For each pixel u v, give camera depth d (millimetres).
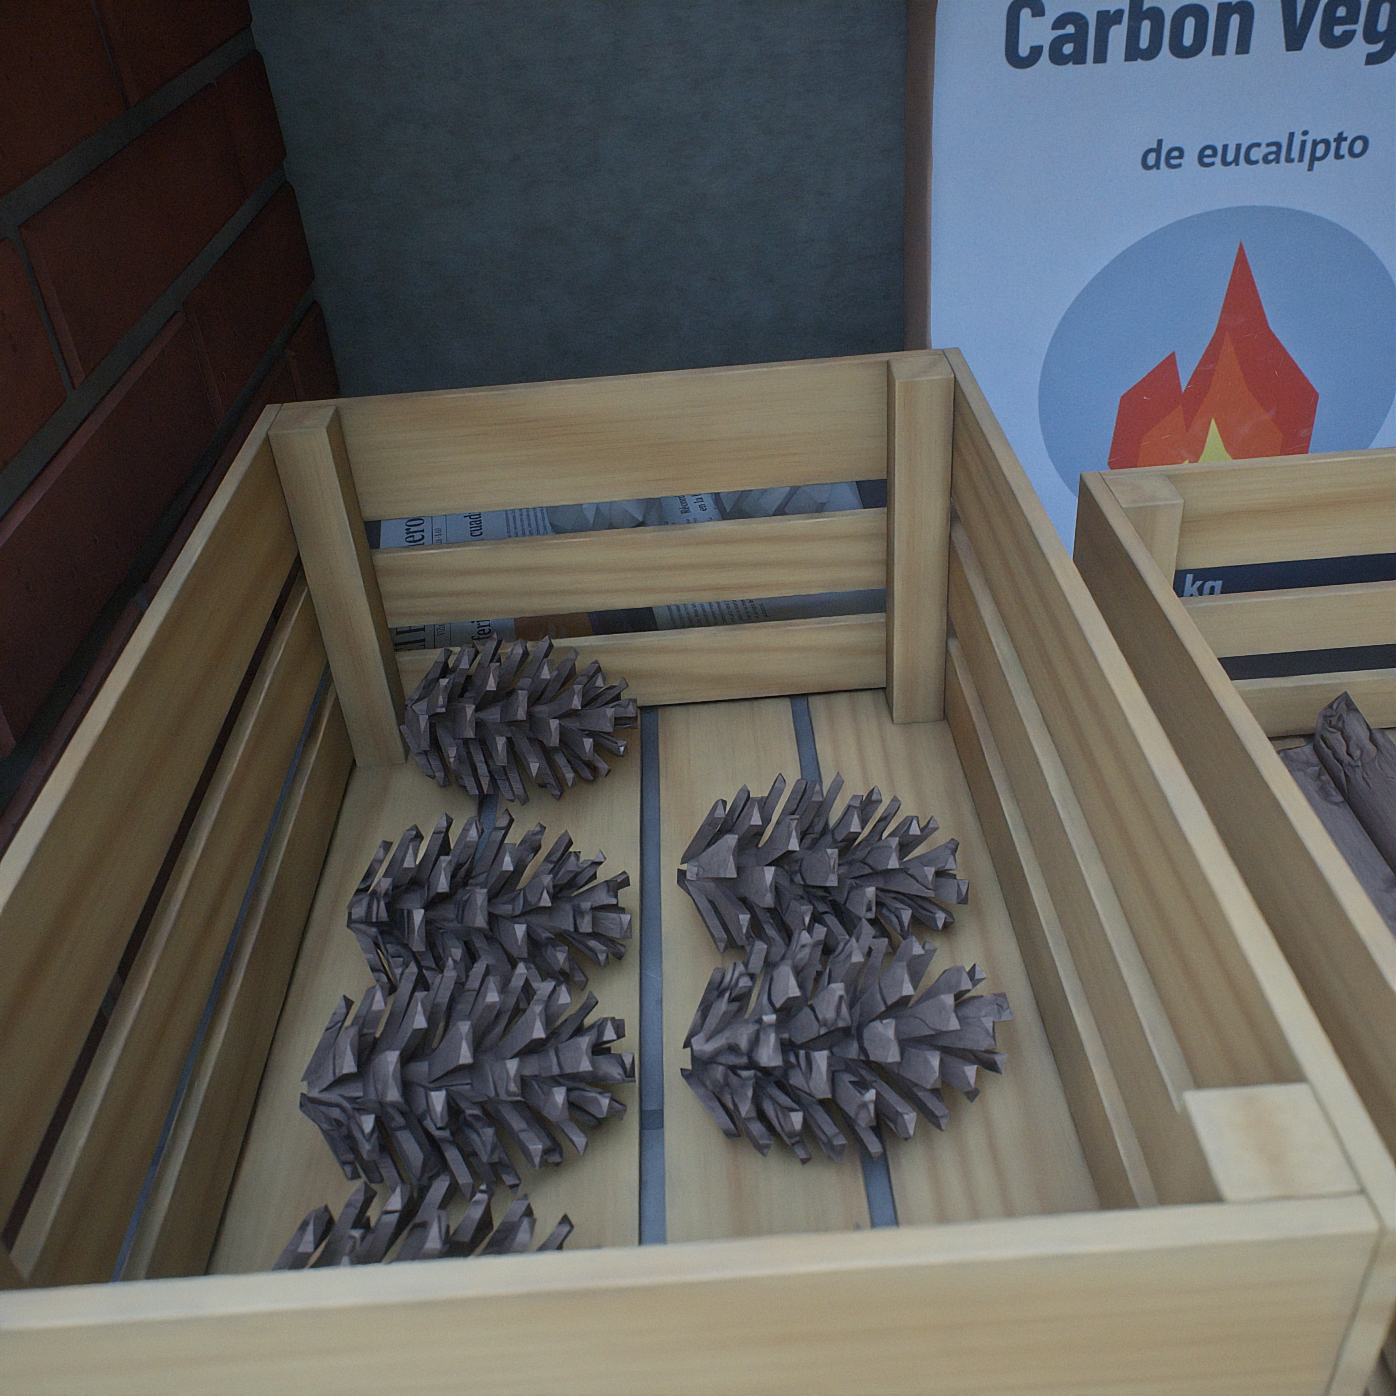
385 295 806
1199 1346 240
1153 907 331
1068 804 420
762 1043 398
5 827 408
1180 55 522
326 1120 407
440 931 466
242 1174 445
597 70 740
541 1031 401
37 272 459
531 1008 407
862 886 458
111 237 514
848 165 772
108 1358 232
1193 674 412
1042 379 601
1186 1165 247
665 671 627
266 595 517
